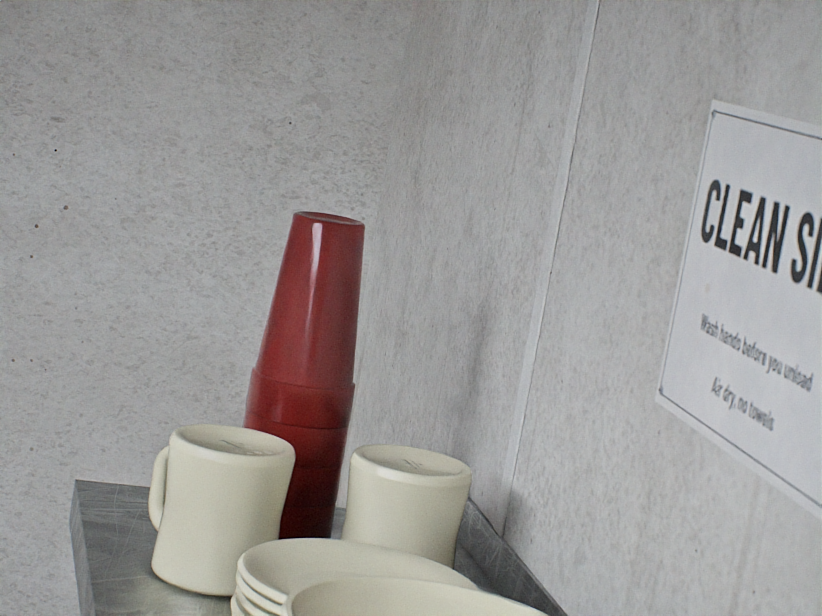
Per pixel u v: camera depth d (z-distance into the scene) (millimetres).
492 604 1057
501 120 1559
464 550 1482
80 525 1389
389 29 1937
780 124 1012
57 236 1903
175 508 1279
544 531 1317
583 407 1273
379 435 1832
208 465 1259
